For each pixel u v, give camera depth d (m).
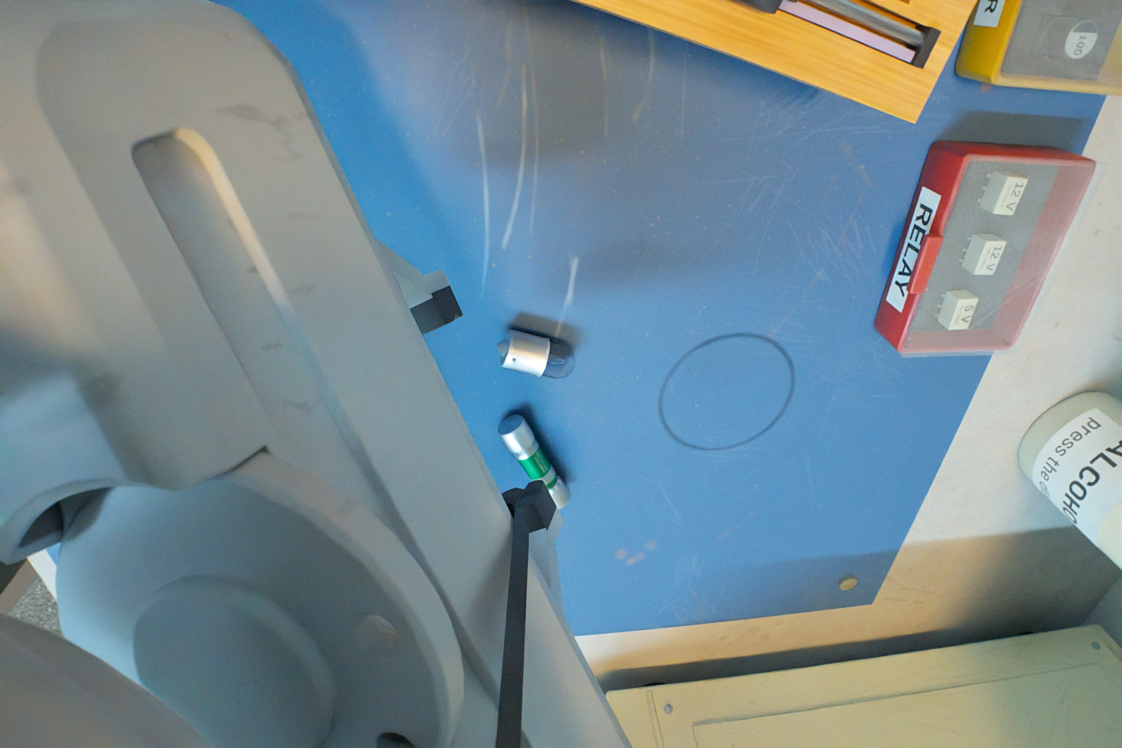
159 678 0.081
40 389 0.063
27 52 0.065
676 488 0.314
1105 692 0.390
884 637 0.432
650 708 0.376
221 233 0.088
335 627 0.076
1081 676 0.400
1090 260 0.274
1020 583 0.420
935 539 0.375
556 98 0.206
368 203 0.216
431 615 0.077
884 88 0.149
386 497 0.101
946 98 0.222
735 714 0.375
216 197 0.090
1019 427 0.330
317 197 0.111
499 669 0.111
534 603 0.132
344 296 0.108
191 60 0.091
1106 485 0.284
